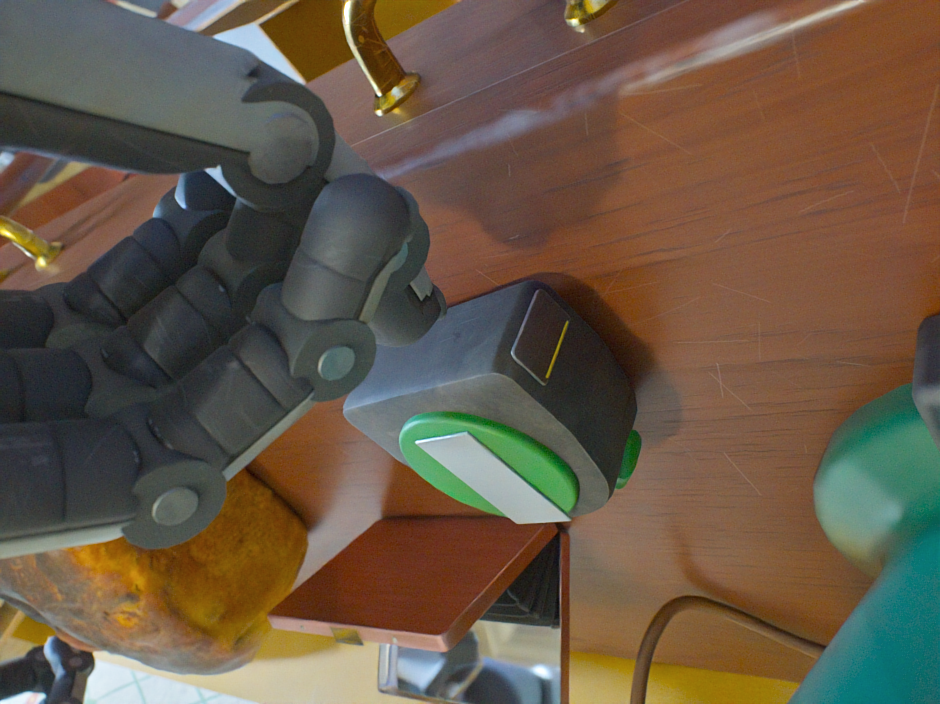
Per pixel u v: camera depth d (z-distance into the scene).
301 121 0.137
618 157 0.181
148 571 0.369
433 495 0.365
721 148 0.169
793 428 0.236
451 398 0.217
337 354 0.139
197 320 0.150
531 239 0.211
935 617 0.172
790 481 0.258
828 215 0.173
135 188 0.485
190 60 0.125
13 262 0.575
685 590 0.352
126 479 0.127
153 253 0.165
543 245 0.211
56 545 0.126
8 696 0.477
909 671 0.163
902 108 0.149
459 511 0.369
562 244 0.209
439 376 0.216
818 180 0.167
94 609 0.369
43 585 0.361
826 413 0.225
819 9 0.141
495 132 0.188
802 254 0.184
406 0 0.913
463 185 0.204
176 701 0.690
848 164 0.162
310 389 0.140
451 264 0.231
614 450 0.227
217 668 0.412
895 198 0.165
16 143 0.117
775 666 0.385
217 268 0.155
